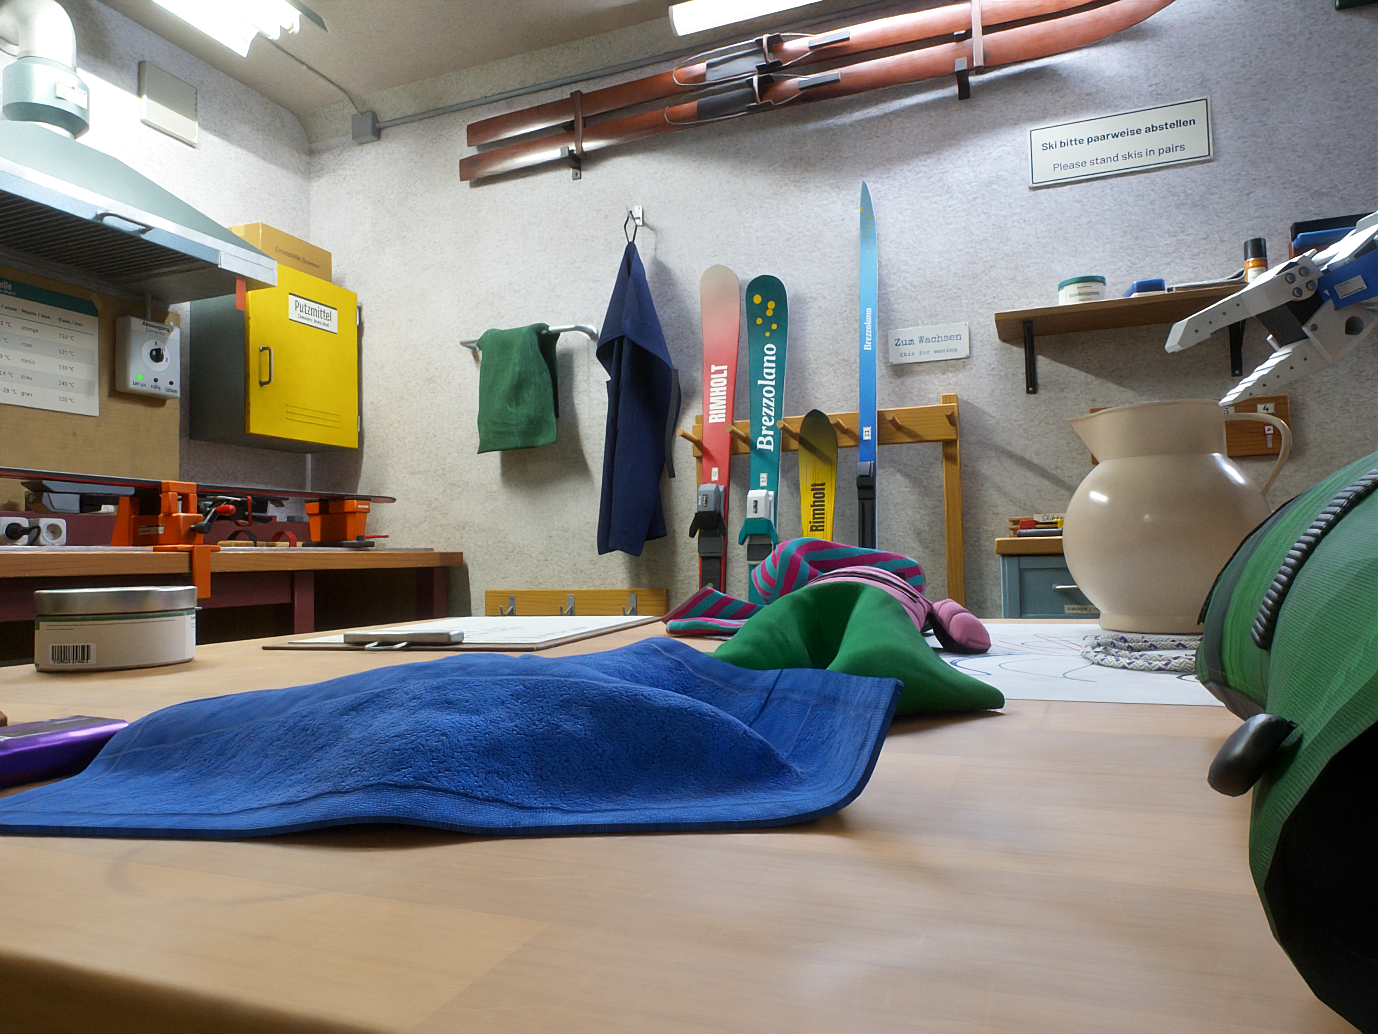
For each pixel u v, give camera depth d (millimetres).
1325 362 581
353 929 156
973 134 2327
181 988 136
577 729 239
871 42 2368
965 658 532
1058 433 2227
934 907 160
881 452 2384
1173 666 448
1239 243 2099
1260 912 154
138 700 437
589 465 2699
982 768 262
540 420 2646
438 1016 125
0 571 1575
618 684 255
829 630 417
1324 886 135
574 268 2741
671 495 2599
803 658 382
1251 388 582
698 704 250
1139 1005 124
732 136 2569
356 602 2897
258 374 2603
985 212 2309
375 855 195
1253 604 198
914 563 712
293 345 2730
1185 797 227
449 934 153
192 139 2688
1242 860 180
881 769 263
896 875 176
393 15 2541
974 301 2311
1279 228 2071
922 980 133
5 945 153
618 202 2694
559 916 160
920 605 578
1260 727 124
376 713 248
